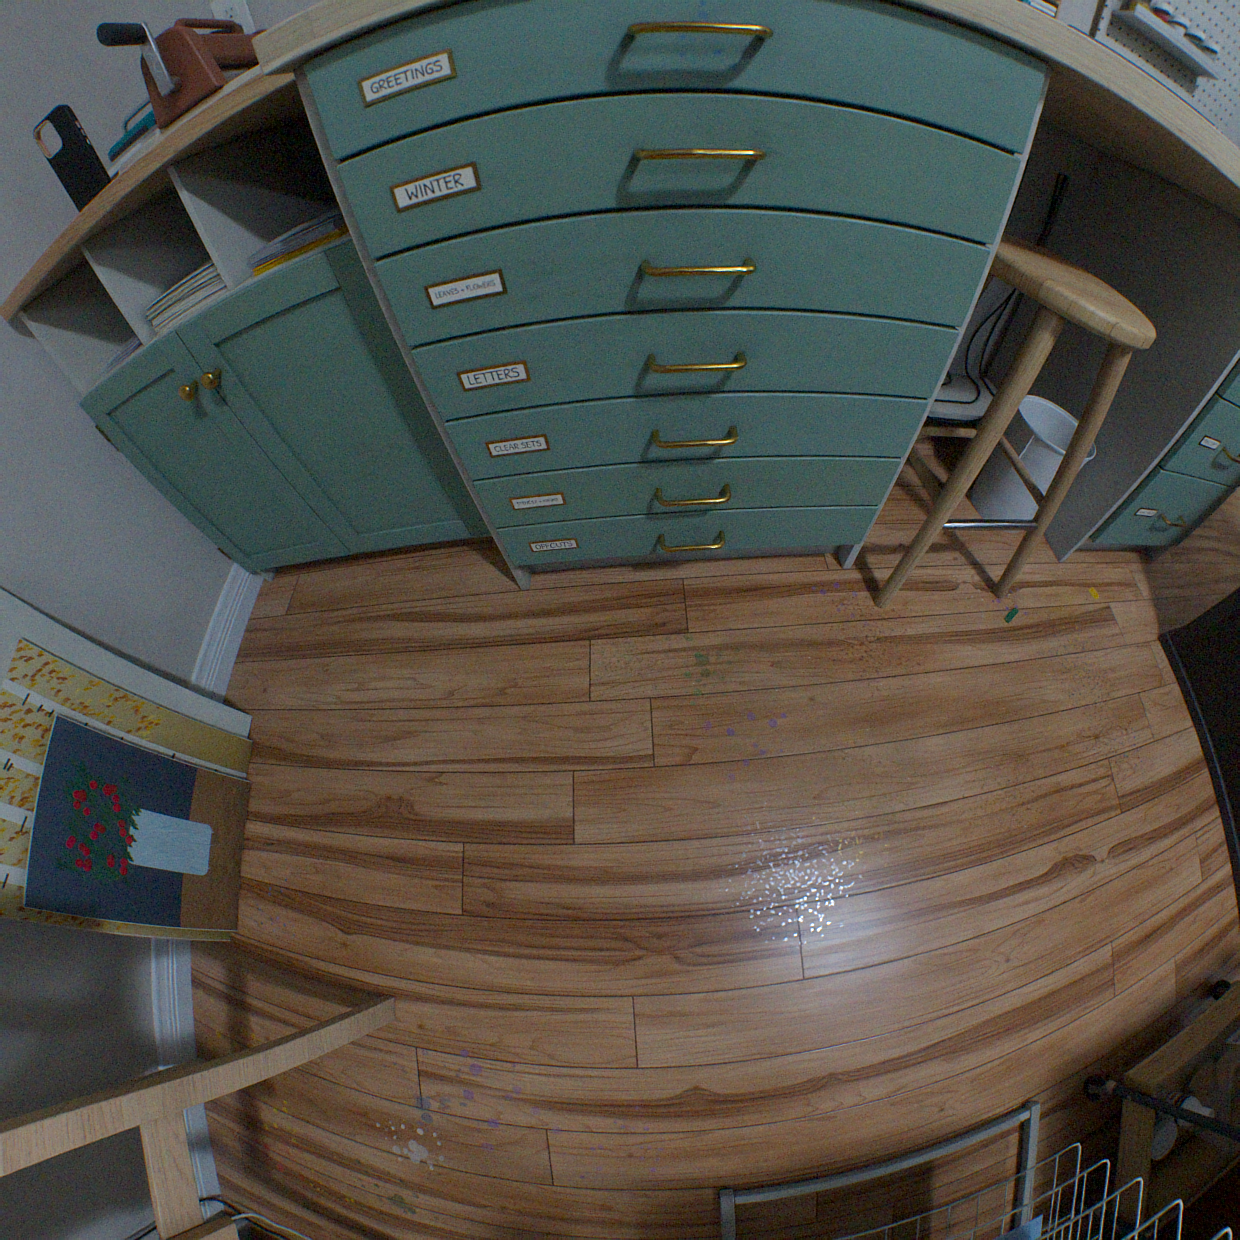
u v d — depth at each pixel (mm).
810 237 317
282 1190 271
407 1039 482
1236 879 442
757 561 864
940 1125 381
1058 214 541
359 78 146
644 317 392
